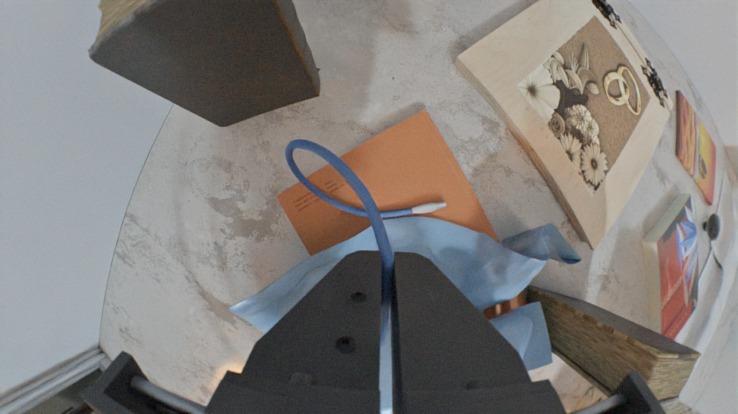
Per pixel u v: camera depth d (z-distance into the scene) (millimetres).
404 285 93
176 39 100
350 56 236
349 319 76
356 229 223
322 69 236
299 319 74
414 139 223
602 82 217
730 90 154
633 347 93
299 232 223
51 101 97
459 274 217
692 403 226
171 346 232
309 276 213
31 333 107
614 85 217
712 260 227
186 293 233
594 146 216
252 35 124
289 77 184
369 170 223
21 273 99
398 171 222
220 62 136
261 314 199
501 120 235
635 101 217
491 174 234
